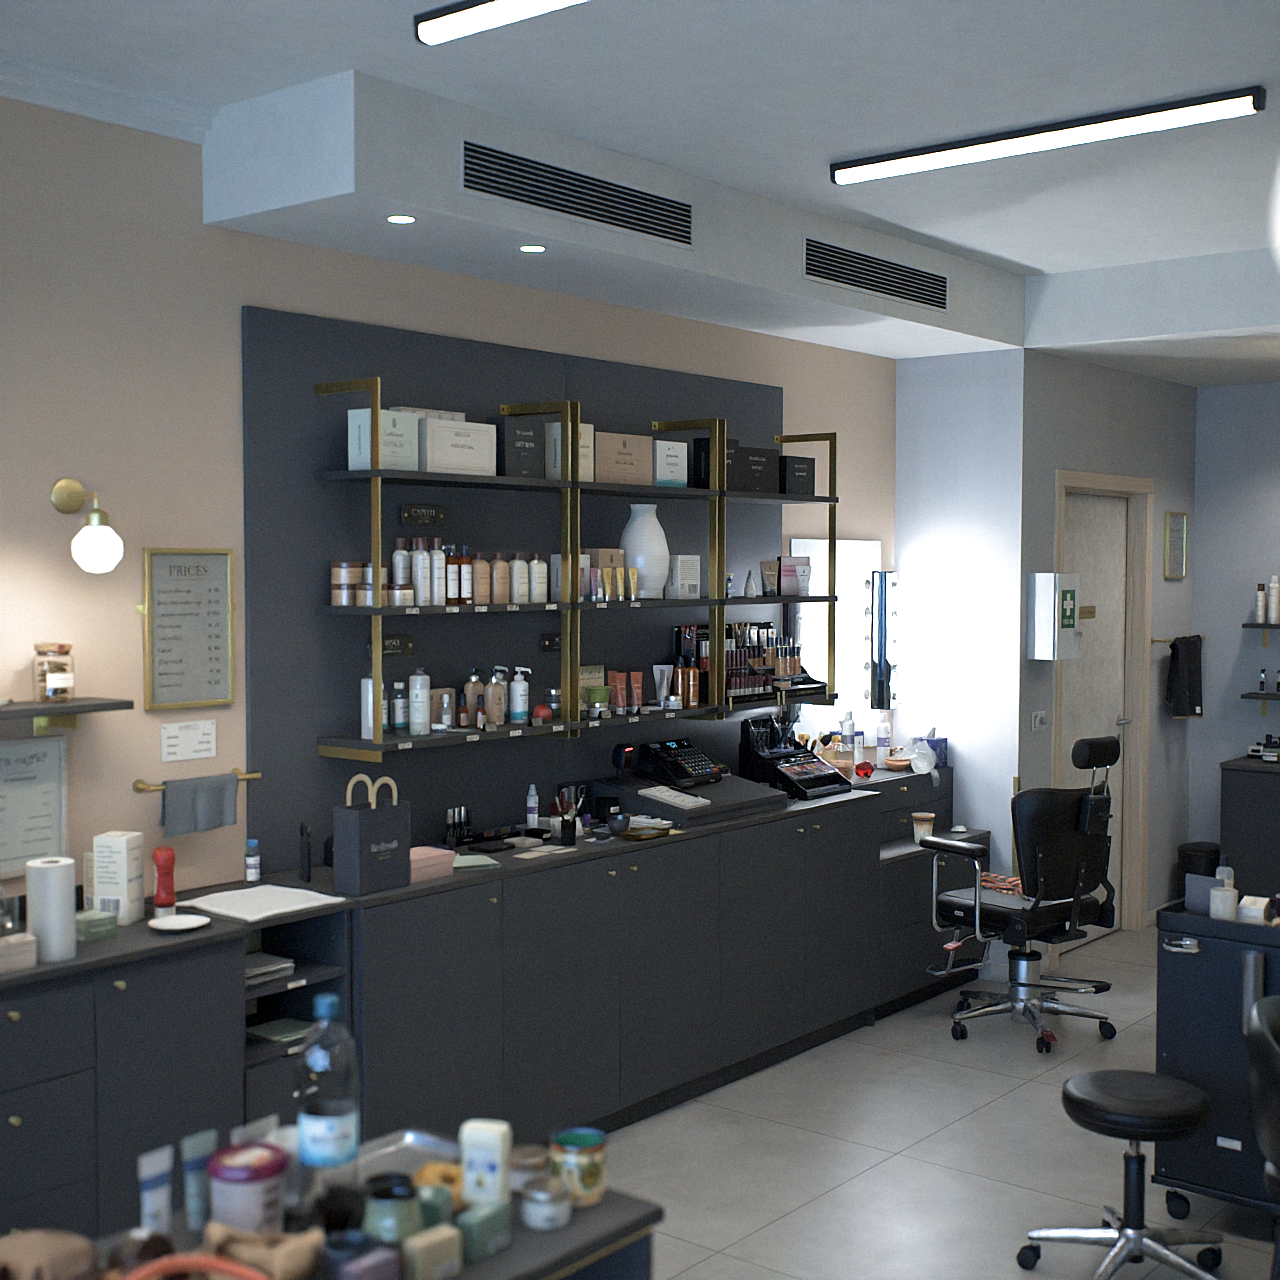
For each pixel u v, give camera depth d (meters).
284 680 4.534
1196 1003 4.323
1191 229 5.767
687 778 5.613
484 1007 4.539
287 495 4.523
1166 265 6.335
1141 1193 3.988
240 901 4.145
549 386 5.342
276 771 4.523
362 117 3.940
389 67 3.899
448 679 5.026
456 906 4.441
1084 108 4.241
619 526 5.643
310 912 4.067
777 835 5.644
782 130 4.454
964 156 4.550
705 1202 4.509
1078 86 4.046
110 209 4.092
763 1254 4.173
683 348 5.924
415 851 4.525
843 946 6.004
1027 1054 5.878
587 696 5.390
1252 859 7.737
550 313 5.365
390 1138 2.680
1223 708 8.201
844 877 5.995
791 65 3.876
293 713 4.562
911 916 6.390
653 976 5.128
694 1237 4.276
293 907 4.063
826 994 5.923
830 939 5.933
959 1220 4.393
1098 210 5.457
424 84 4.036
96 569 3.915
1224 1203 4.521
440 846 4.870
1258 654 8.083
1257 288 6.121
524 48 3.752
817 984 5.874
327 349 4.617
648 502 5.763
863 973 6.120
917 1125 5.131
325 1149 2.316
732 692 5.766
